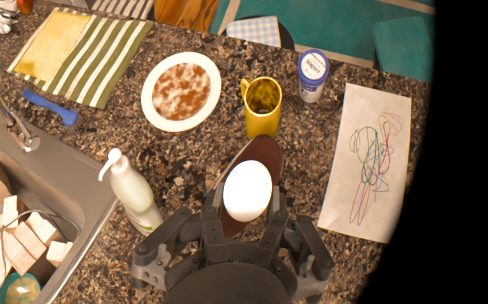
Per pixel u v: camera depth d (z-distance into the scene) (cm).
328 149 50.8
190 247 55.1
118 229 64.8
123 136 80.0
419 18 66.8
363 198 39.2
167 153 71.5
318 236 14.5
